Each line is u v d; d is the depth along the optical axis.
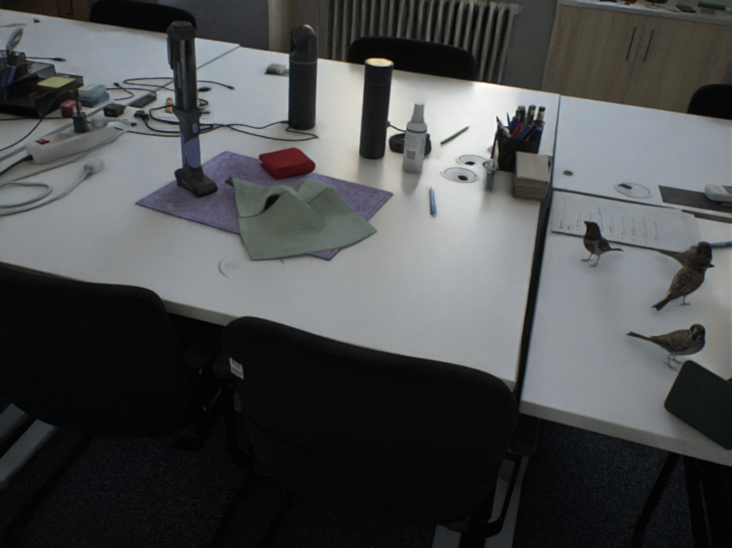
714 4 3.666
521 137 1.668
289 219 1.354
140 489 1.714
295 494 1.712
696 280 1.245
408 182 1.605
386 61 1.619
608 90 3.722
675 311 1.262
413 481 1.122
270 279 1.212
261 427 1.196
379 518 1.176
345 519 1.680
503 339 1.109
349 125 1.947
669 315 1.249
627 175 1.780
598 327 1.201
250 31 3.693
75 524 1.616
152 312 1.069
